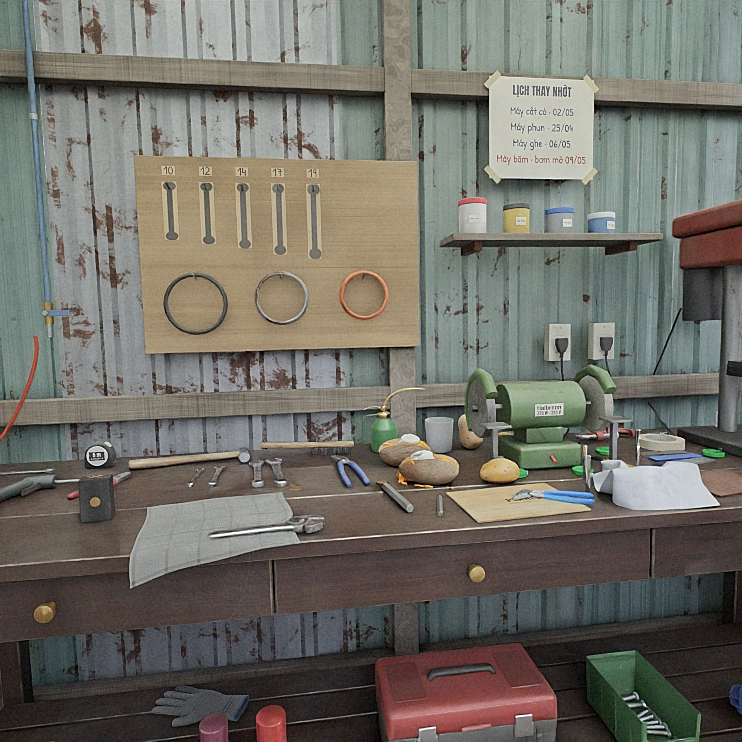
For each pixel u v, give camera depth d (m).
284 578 0.924
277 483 1.189
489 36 1.593
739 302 1.482
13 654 1.414
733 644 1.624
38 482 1.194
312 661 1.642
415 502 1.075
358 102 1.555
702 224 1.503
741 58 1.715
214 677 1.591
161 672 1.621
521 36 1.608
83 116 1.456
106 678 1.598
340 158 1.552
